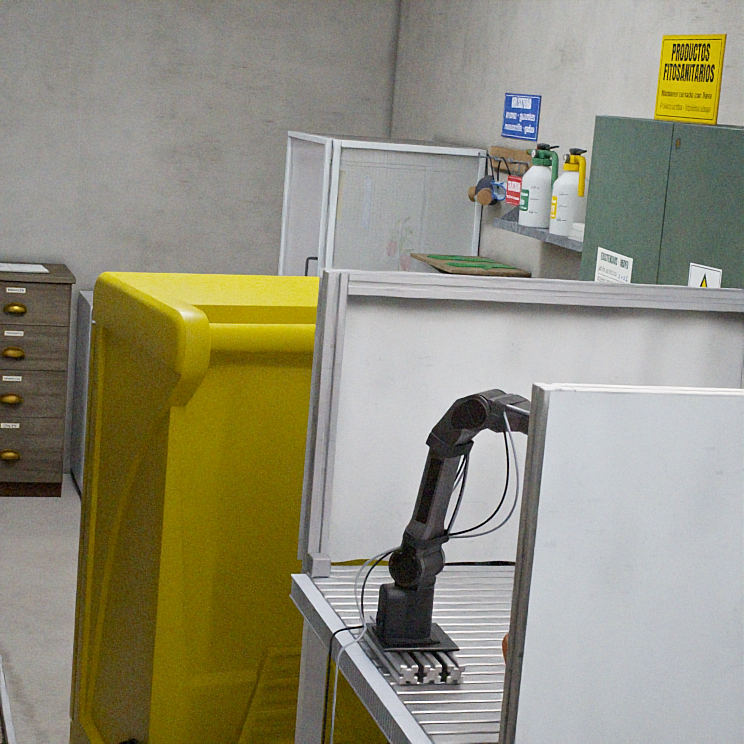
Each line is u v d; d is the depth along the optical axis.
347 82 7.615
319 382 3.133
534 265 5.939
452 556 3.324
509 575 3.267
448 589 3.146
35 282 6.951
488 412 2.590
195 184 7.515
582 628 2.071
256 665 4.161
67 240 7.410
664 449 2.067
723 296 3.309
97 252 7.454
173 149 7.461
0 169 7.278
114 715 4.294
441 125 6.990
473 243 6.485
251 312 3.963
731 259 3.590
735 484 2.102
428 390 3.254
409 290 3.142
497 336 3.263
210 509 4.021
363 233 7.063
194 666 4.088
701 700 2.145
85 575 4.406
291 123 7.581
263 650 4.160
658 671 2.110
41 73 7.251
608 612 2.091
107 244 7.459
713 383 3.401
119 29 7.305
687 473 2.073
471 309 3.239
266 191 7.607
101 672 4.395
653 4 5.069
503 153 6.221
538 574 2.055
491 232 6.372
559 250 5.722
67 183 7.365
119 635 4.255
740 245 3.554
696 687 2.139
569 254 5.637
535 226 5.594
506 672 2.126
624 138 4.133
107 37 7.298
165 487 3.938
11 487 7.117
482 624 2.956
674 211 3.858
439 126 7.015
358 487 3.257
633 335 3.333
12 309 6.920
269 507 4.087
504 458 3.325
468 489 3.308
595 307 3.313
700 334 3.366
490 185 6.248
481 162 6.434
